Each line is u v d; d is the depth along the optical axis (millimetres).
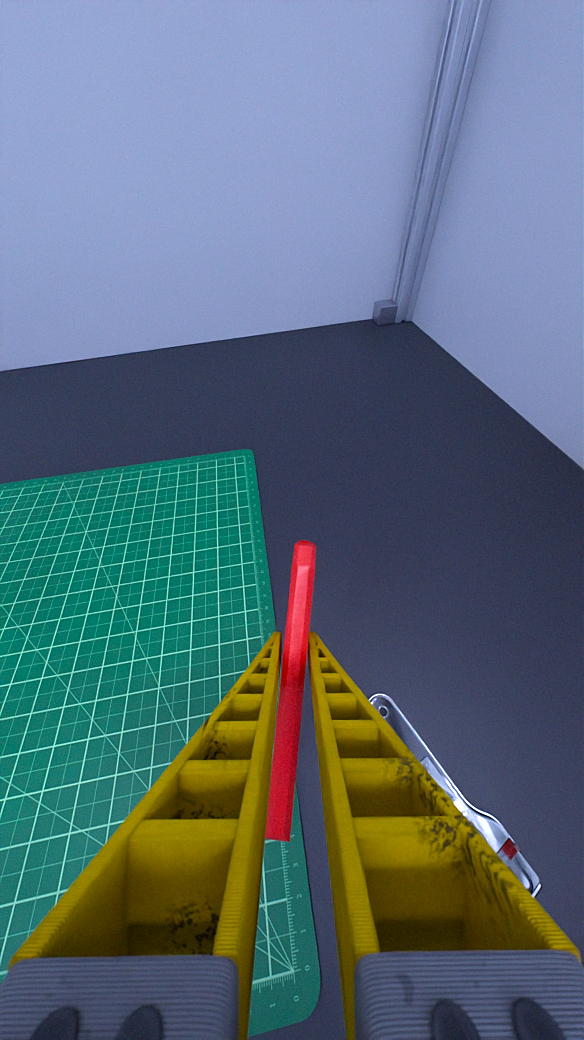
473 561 312
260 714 81
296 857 190
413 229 543
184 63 383
